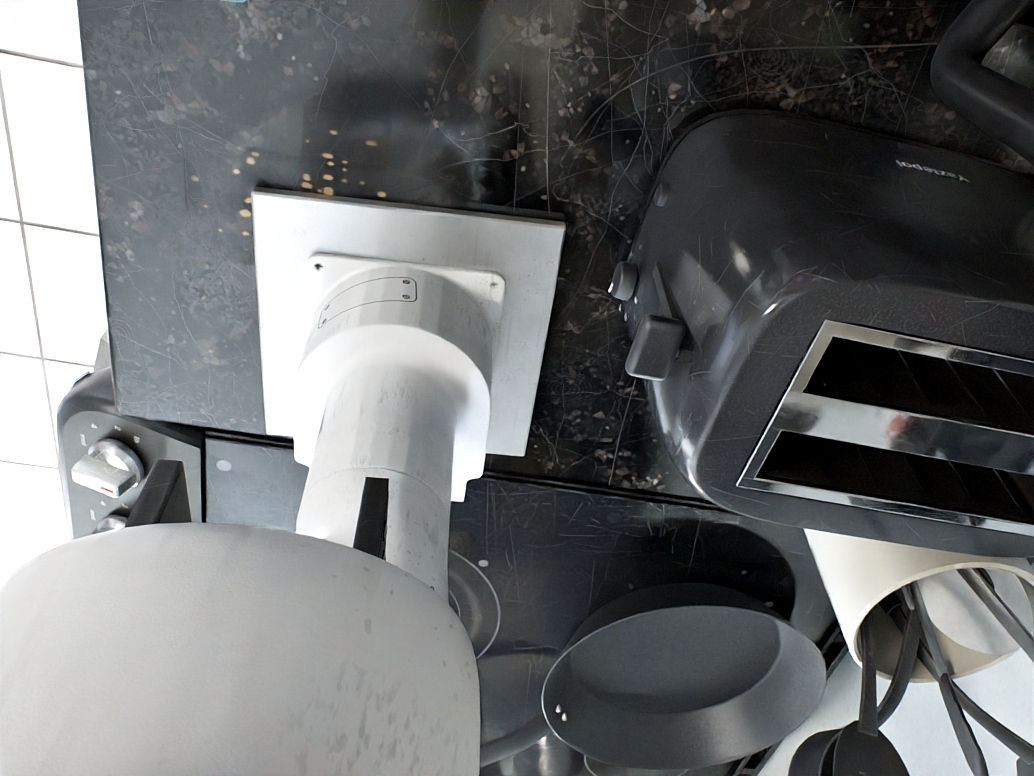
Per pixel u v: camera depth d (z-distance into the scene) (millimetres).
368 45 489
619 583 769
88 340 1703
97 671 98
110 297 588
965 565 516
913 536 468
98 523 752
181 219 553
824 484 447
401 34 485
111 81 499
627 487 705
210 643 102
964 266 389
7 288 1628
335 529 413
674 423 443
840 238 388
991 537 469
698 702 877
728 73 501
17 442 1862
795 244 387
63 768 89
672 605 716
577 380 637
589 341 616
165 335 607
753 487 442
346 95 506
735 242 410
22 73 1386
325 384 526
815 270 375
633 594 765
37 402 1796
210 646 102
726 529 728
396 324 503
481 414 545
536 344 603
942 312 379
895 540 469
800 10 481
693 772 971
